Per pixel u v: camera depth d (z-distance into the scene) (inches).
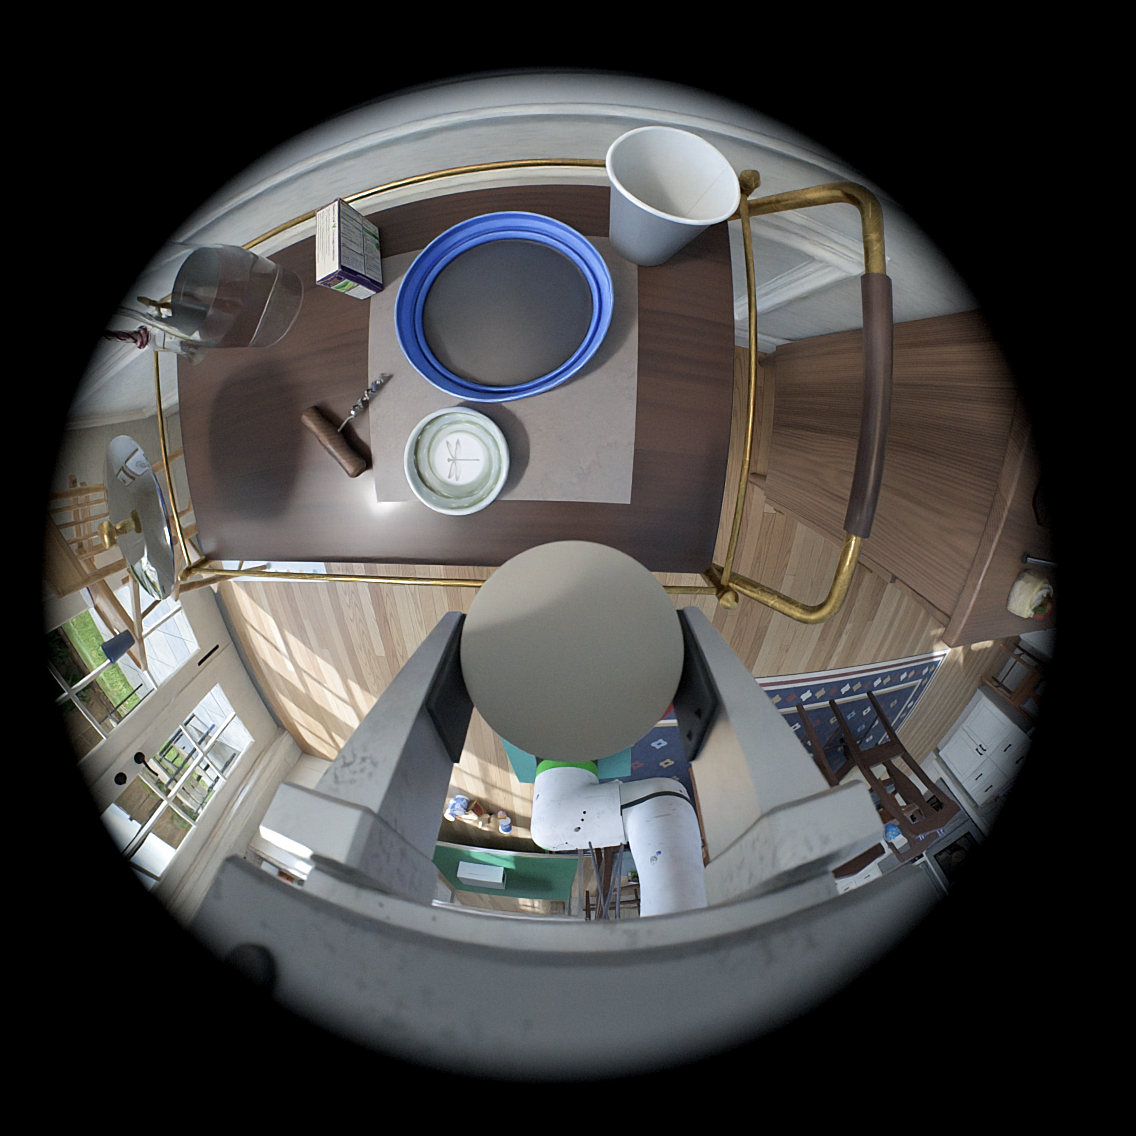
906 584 15.51
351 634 55.68
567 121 5.09
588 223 7.98
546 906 140.12
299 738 74.20
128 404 20.05
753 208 6.34
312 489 12.75
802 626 51.05
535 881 89.30
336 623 54.89
